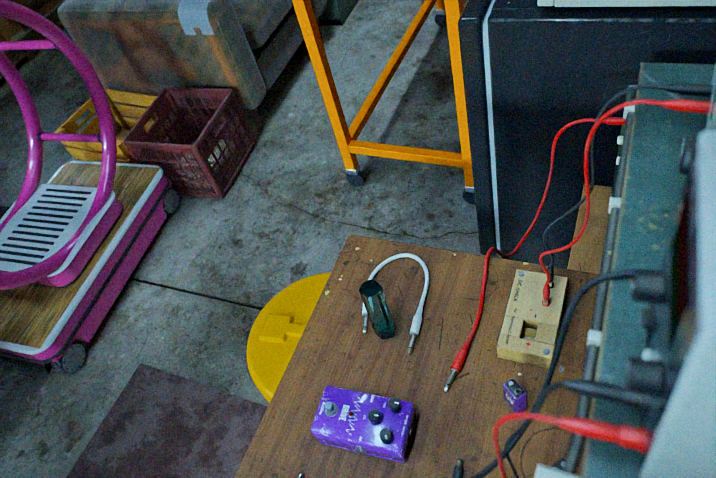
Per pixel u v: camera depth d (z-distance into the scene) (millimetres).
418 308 868
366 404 758
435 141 2234
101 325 2011
